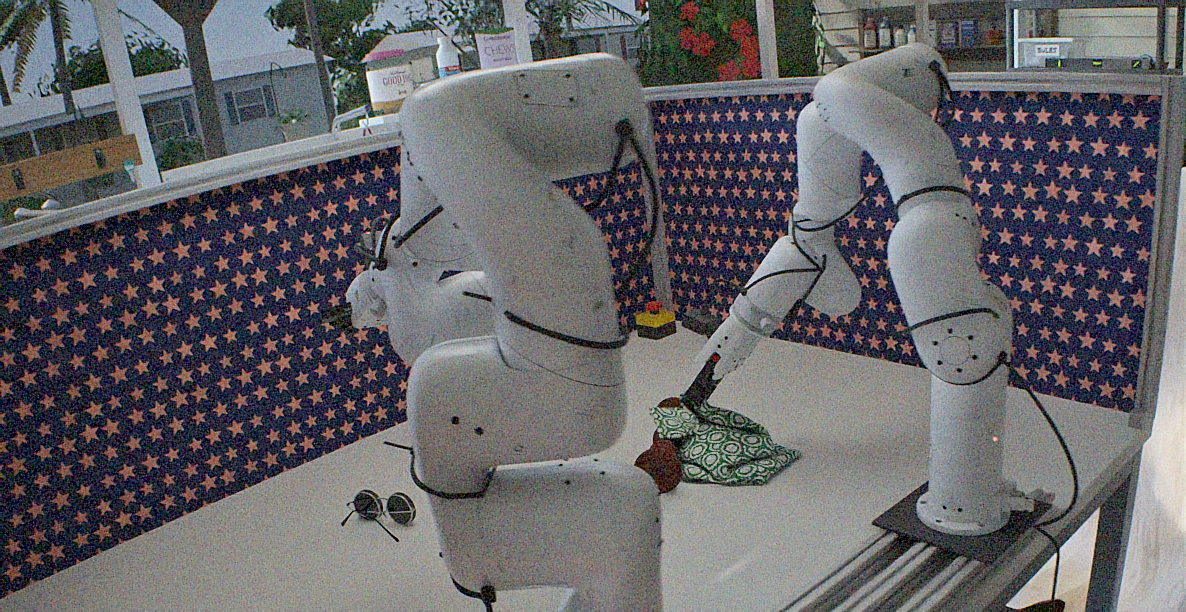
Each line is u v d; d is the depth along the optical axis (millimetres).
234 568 1325
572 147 579
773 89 1695
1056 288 1487
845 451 1458
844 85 941
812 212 1182
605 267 579
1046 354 1554
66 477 1353
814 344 1944
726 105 1831
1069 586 2237
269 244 1498
